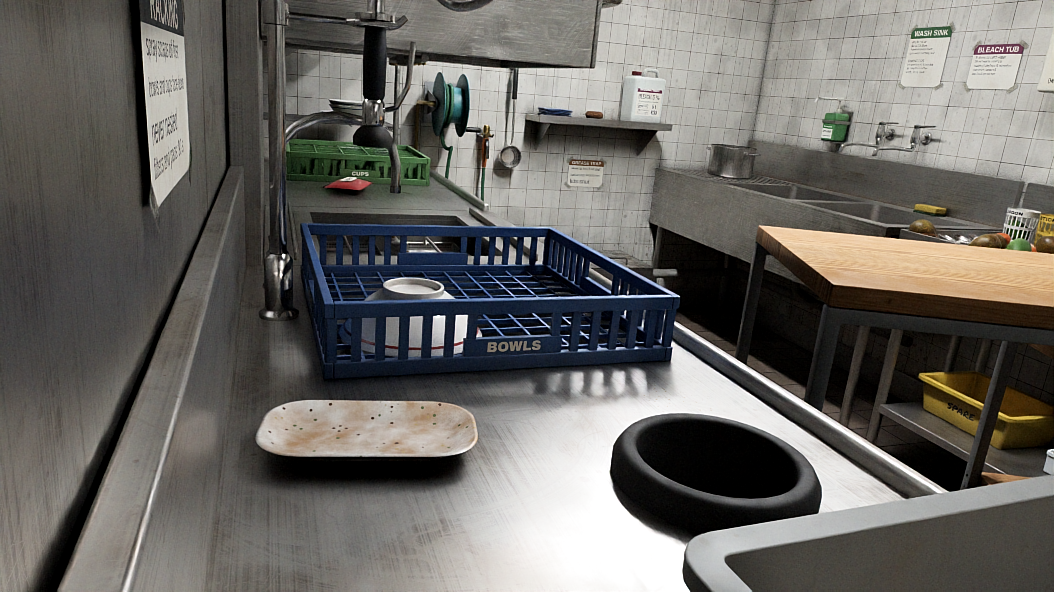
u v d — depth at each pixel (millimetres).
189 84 731
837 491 736
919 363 3209
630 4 3832
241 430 757
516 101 3787
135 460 331
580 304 989
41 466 252
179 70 608
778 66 4074
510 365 980
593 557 598
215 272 647
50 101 267
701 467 822
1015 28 2778
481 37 1414
